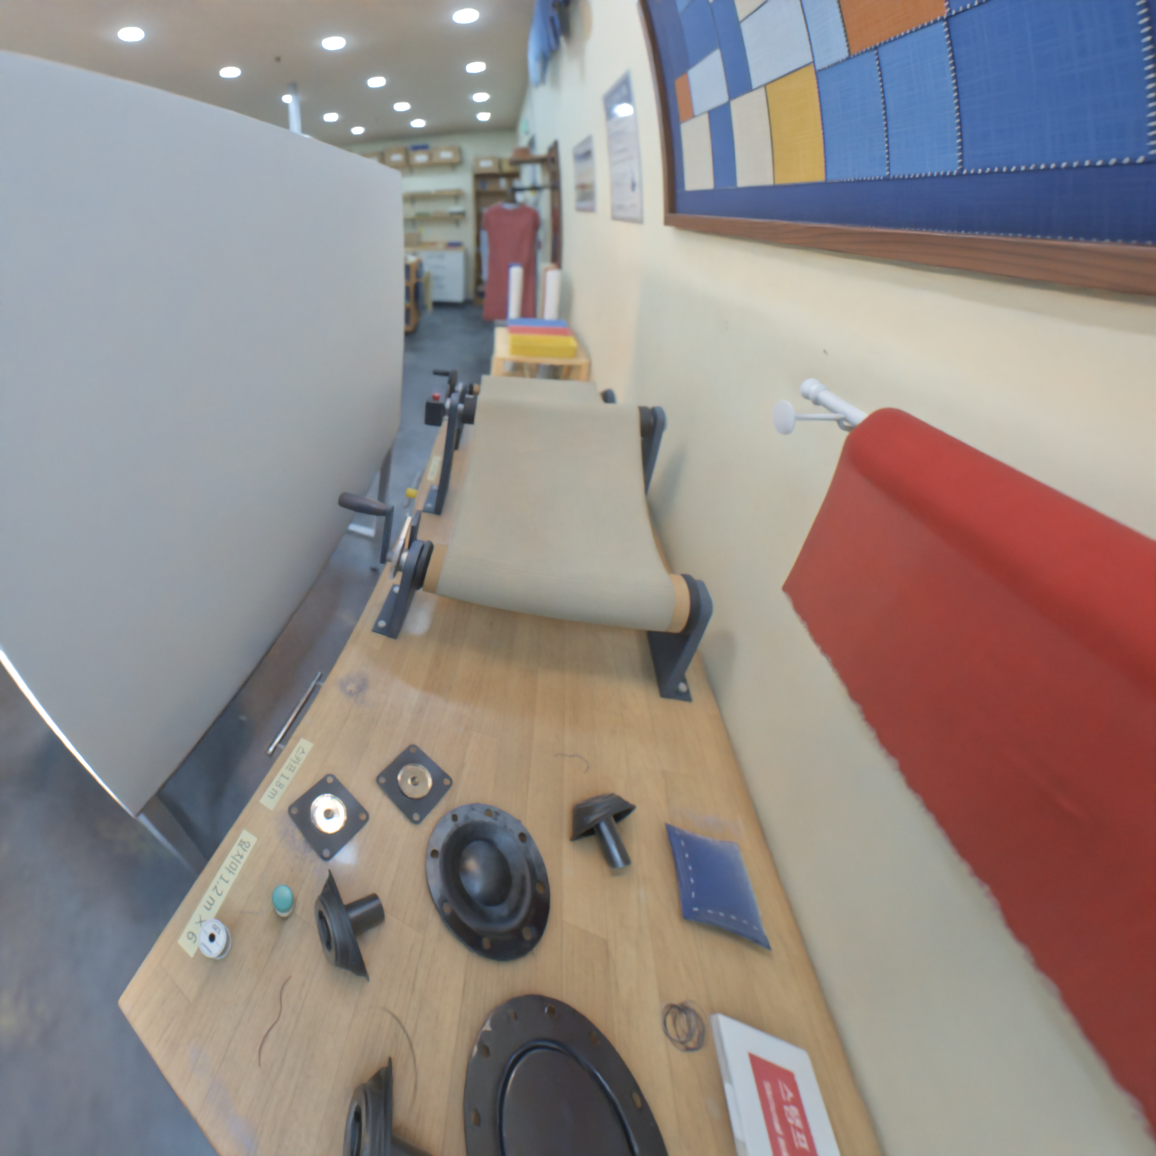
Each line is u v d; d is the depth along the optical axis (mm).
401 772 210
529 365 1961
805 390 164
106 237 278
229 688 368
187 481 340
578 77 1319
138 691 242
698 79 428
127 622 252
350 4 1918
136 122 302
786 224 239
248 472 431
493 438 623
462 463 874
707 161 439
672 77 524
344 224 709
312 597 1141
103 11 1808
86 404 255
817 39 164
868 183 132
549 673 285
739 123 333
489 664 333
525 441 587
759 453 254
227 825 358
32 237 227
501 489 535
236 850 142
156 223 323
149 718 243
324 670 816
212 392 380
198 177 369
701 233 487
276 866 126
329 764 235
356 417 789
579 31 1166
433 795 175
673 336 583
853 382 141
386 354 1001
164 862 269
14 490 197
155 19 1982
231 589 390
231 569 392
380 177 946
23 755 453
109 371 275
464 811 149
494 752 207
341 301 693
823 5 145
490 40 2249
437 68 2874
